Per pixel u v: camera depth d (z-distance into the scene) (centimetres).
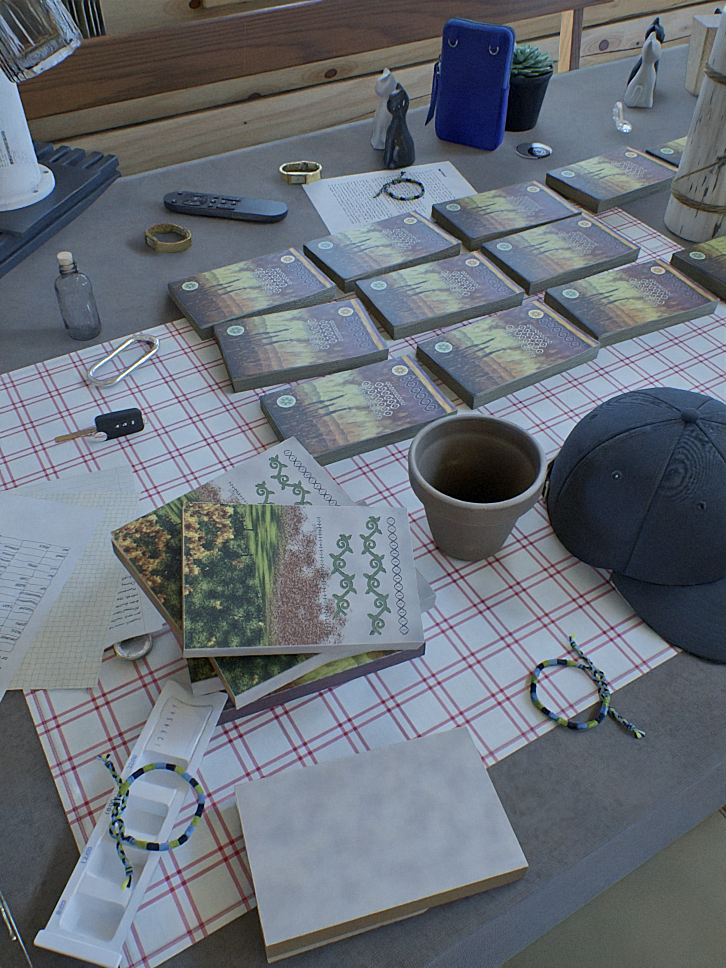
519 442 72.8
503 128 130.8
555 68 241.1
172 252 110.6
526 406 89.8
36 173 111.8
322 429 84.0
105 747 62.3
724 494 66.8
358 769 58.9
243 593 59.4
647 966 74.1
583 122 141.5
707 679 66.7
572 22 191.2
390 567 63.2
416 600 62.5
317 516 63.3
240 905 54.7
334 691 65.7
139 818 58.1
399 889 52.8
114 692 65.5
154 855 54.6
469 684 66.2
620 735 63.2
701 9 258.0
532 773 61.2
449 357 92.6
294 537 62.1
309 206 120.3
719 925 76.5
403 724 63.8
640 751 62.1
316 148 132.9
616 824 57.8
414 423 85.1
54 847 57.3
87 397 90.2
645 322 97.9
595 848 56.5
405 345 97.2
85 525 77.3
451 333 95.9
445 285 102.7
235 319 98.0
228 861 56.6
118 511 78.6
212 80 155.9
